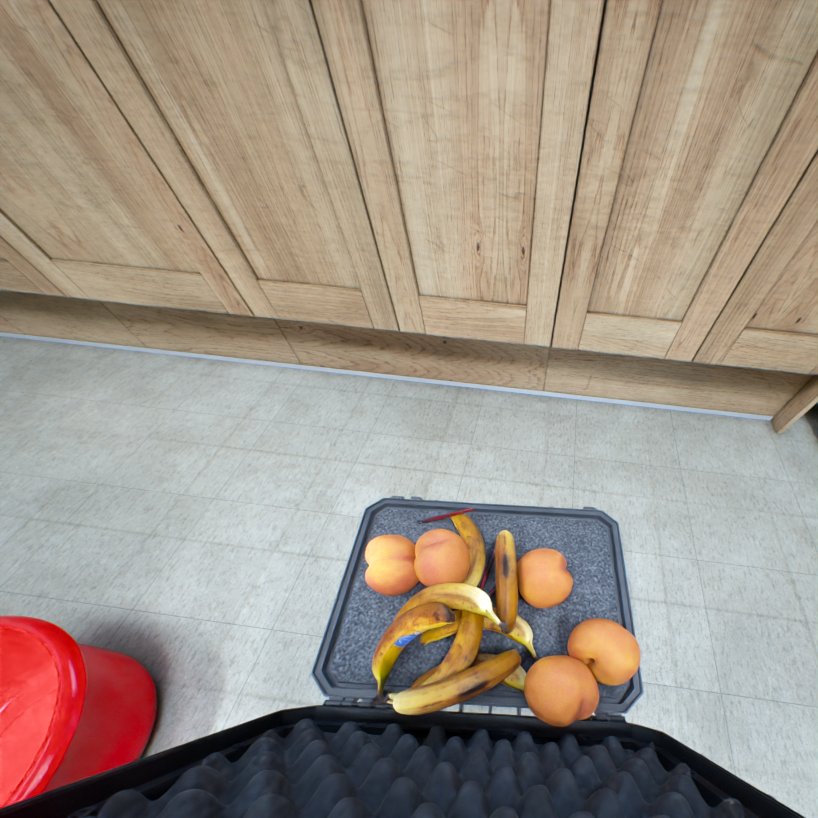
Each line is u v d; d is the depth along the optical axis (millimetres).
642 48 347
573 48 352
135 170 493
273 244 563
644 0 323
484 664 285
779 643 525
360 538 429
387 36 364
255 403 774
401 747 251
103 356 847
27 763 415
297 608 530
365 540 439
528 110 397
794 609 555
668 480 692
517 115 402
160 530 594
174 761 195
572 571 420
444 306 613
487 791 201
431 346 742
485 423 764
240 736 245
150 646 494
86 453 681
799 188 422
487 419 771
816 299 532
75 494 628
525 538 443
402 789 179
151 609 522
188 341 817
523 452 720
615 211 468
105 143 474
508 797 196
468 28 353
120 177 507
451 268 560
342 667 354
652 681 490
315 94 404
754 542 620
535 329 630
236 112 430
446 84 388
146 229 567
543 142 415
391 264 561
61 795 145
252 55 387
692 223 469
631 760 239
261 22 366
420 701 251
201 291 648
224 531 597
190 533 593
